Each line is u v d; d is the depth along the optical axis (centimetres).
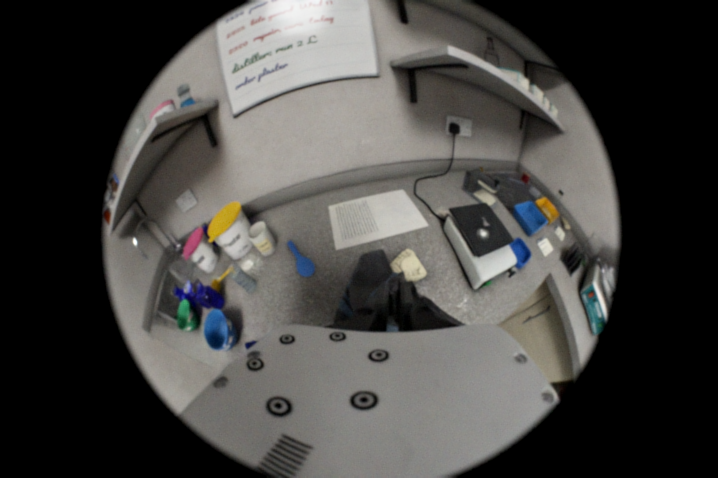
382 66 29.1
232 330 24.6
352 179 58.6
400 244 41.7
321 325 30.5
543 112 15.6
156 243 40.3
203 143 29.7
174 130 12.8
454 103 39.6
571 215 29.3
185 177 33.7
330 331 5.8
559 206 37.4
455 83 32.6
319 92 33.6
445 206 48.9
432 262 37.2
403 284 12.0
